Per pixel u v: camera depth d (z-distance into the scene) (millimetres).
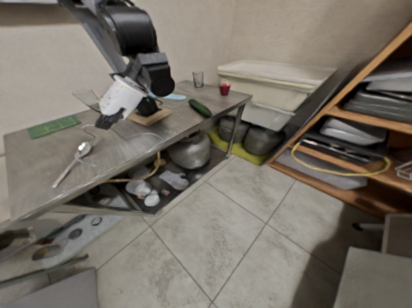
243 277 778
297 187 1179
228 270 803
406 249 595
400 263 481
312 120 732
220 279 776
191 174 1151
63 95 613
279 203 1083
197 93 735
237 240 912
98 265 846
